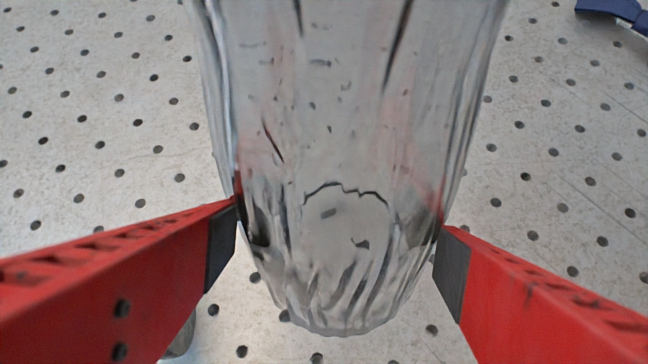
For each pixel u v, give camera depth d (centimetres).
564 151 25.5
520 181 24.7
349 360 20.5
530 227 23.4
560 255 22.6
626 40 29.4
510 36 29.8
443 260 12.3
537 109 26.9
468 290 10.2
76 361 5.2
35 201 24.6
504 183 24.6
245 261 22.8
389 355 20.6
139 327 7.0
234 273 22.5
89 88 28.3
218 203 12.2
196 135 26.5
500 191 24.4
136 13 31.4
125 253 6.4
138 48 29.8
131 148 26.1
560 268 22.3
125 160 25.7
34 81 28.6
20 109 27.6
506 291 8.2
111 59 29.4
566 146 25.7
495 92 27.6
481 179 24.8
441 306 21.6
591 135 26.0
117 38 30.3
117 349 6.1
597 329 5.5
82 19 31.2
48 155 26.0
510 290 8.0
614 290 21.8
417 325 21.2
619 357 5.0
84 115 27.4
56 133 26.7
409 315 21.4
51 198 24.7
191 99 27.7
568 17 30.5
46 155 26.0
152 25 30.8
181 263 8.7
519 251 22.8
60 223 23.9
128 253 6.4
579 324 5.8
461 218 23.7
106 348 5.9
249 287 22.1
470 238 11.2
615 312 6.4
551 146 25.7
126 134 26.6
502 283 8.4
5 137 26.6
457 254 11.1
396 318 21.3
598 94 27.4
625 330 6.1
